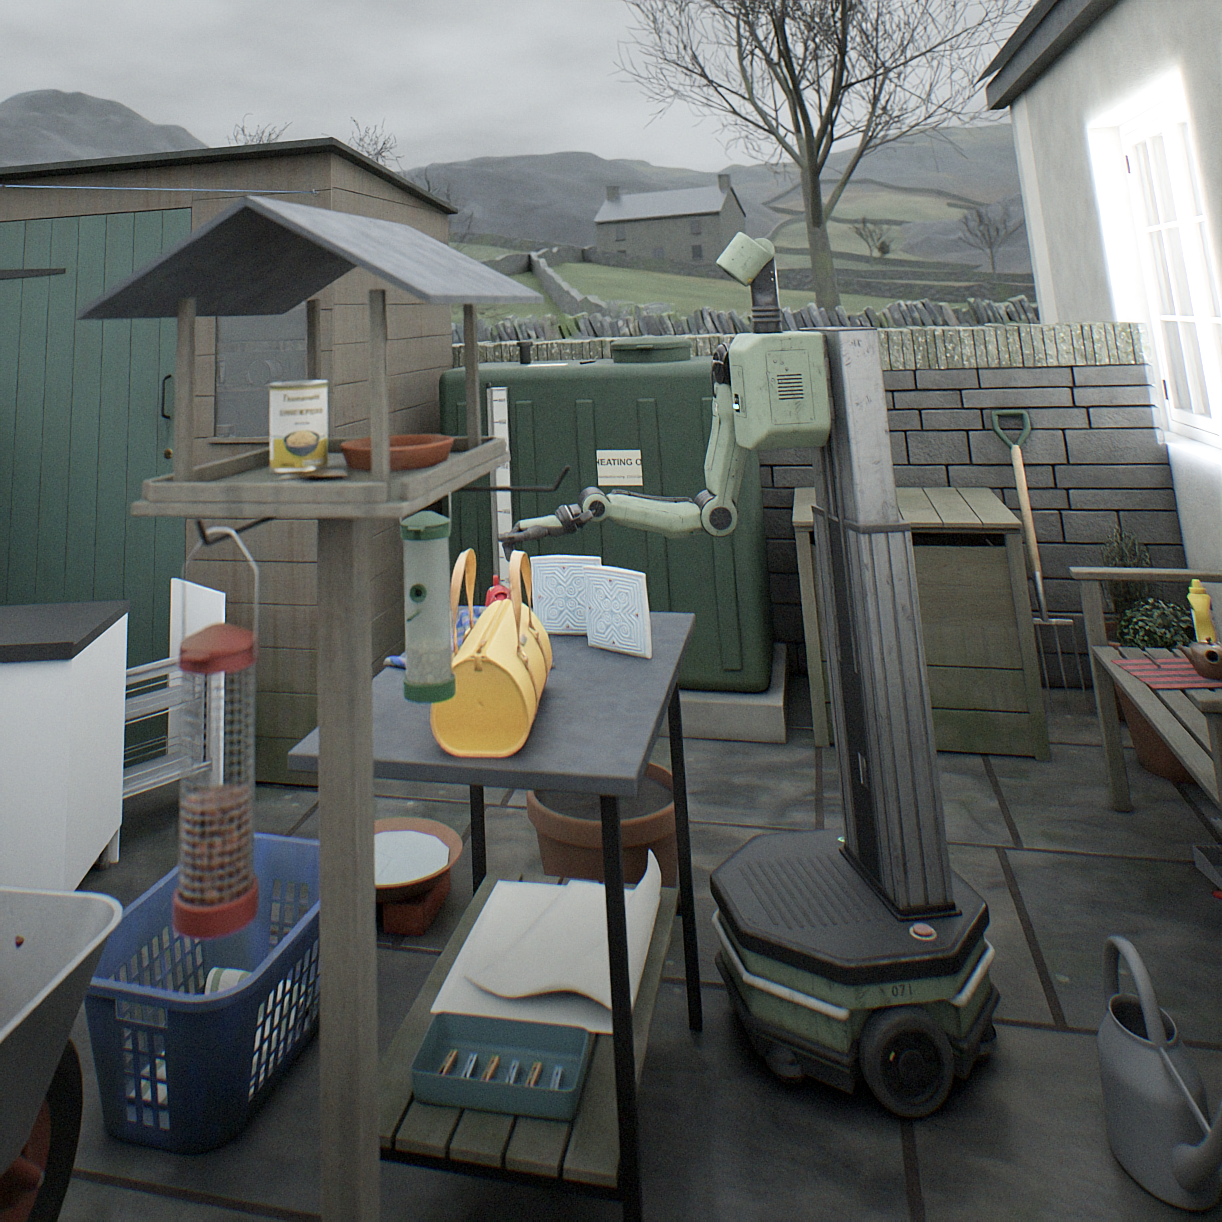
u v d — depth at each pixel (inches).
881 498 87.59
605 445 152.92
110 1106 75.45
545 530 95.01
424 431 169.69
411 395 165.78
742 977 80.36
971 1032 76.55
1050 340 162.01
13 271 155.83
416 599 60.42
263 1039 77.68
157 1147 74.05
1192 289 152.83
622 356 161.02
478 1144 61.07
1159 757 123.75
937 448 163.57
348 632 50.07
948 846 110.35
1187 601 151.20
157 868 112.68
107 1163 73.05
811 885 85.70
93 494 145.72
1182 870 103.97
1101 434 157.84
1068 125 192.63
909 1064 74.45
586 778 61.07
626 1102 59.19
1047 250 219.21
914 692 84.12
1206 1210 65.68
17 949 59.52
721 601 144.42
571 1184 59.23
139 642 139.86
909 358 167.04
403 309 166.06
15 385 152.31
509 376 158.82
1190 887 100.97
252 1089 78.91
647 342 159.03
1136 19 150.04
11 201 158.41
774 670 151.40
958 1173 69.23
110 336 149.62
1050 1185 68.00
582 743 65.45
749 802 121.95
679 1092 77.39
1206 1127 63.01
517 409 156.87
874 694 84.39
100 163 151.50
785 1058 77.28
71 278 153.13
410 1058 68.40
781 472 168.89
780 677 148.47
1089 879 103.06
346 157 149.27
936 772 83.03
